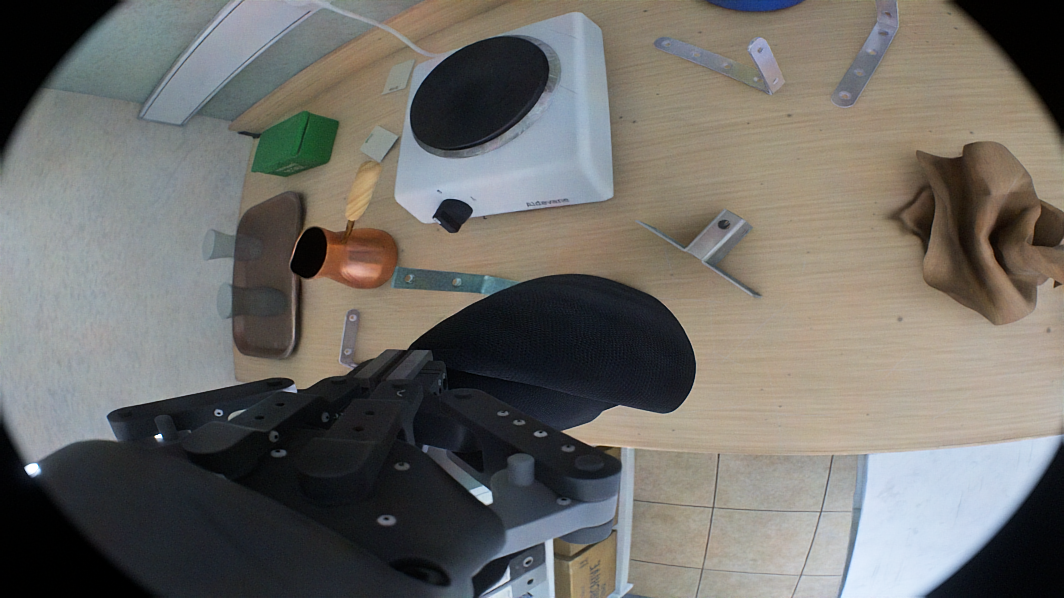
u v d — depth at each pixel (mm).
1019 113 185
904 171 246
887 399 245
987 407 201
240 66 506
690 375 229
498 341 190
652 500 1218
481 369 183
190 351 676
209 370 700
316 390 122
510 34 363
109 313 558
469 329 192
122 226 583
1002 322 198
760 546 1017
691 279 329
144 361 600
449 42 493
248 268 701
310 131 559
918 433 228
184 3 346
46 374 442
